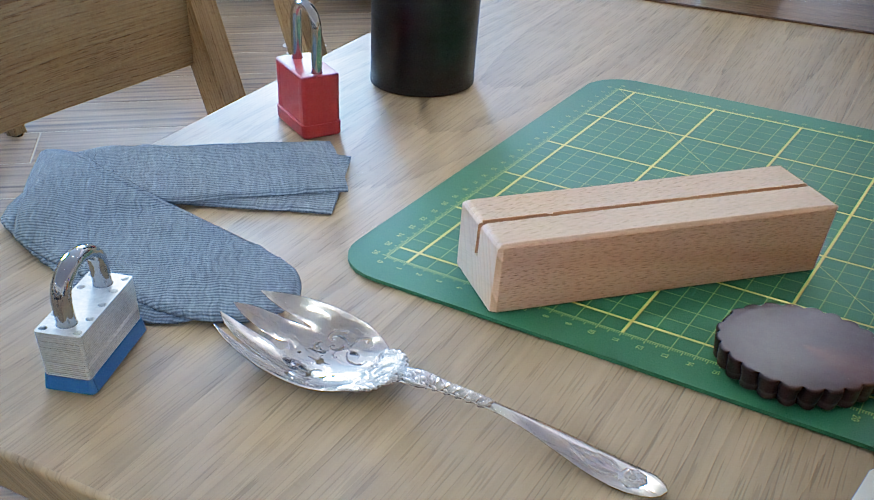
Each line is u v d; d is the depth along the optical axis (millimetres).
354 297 439
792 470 349
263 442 358
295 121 582
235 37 2634
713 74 678
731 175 456
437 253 467
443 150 570
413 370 372
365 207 510
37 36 771
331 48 2569
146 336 413
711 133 588
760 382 374
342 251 473
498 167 546
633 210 426
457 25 609
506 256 403
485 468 348
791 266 450
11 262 461
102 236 471
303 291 443
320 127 578
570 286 424
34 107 796
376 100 633
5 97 769
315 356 400
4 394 380
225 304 425
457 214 500
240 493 336
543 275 415
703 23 772
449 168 550
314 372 390
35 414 370
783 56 710
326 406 376
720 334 395
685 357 400
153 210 492
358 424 367
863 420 368
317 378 386
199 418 369
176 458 351
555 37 740
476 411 374
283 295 415
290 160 543
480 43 727
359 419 369
